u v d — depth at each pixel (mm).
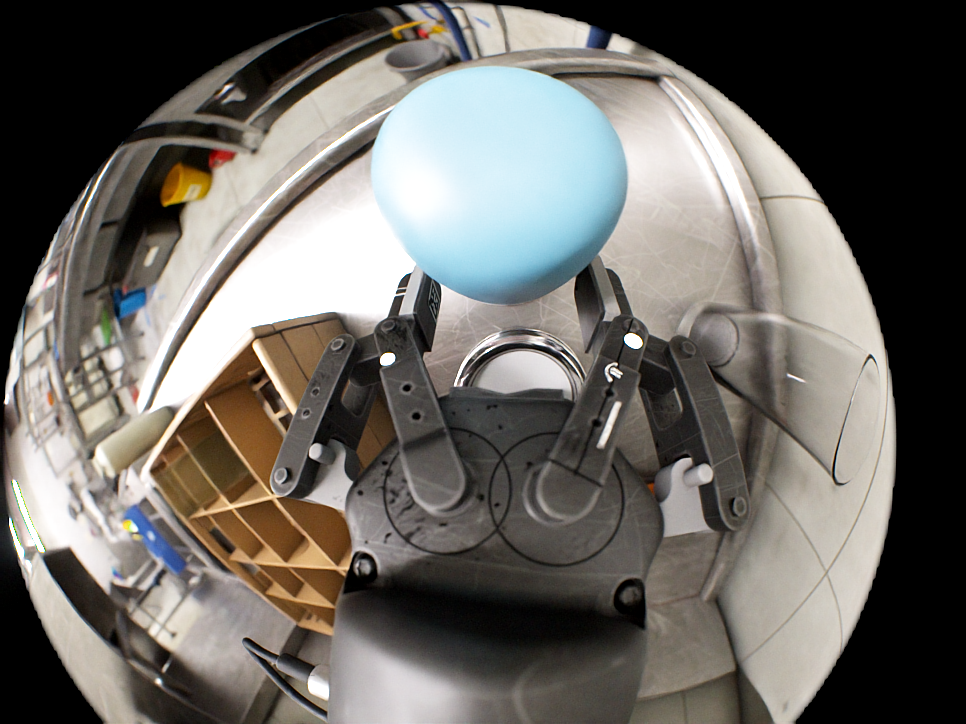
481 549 56
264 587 476
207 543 397
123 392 1908
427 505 53
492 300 67
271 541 327
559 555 52
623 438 220
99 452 218
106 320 1110
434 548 58
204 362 280
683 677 226
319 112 542
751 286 117
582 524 53
